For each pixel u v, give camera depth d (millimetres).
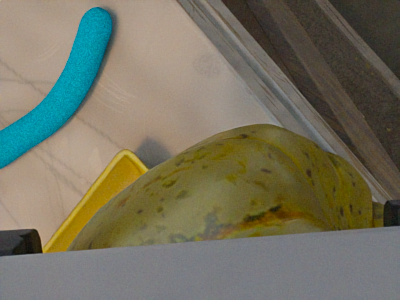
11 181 314
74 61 273
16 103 305
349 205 147
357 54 903
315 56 716
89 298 64
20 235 125
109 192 275
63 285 68
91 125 289
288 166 125
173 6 263
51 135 299
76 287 67
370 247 72
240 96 258
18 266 76
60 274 72
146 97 275
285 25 713
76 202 300
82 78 275
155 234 119
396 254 69
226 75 259
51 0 287
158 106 274
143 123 278
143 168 258
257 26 940
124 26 274
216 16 279
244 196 117
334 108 630
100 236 128
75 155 296
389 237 74
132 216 124
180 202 119
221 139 140
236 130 144
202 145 132
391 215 125
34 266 75
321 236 77
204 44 260
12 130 294
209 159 124
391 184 595
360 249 71
